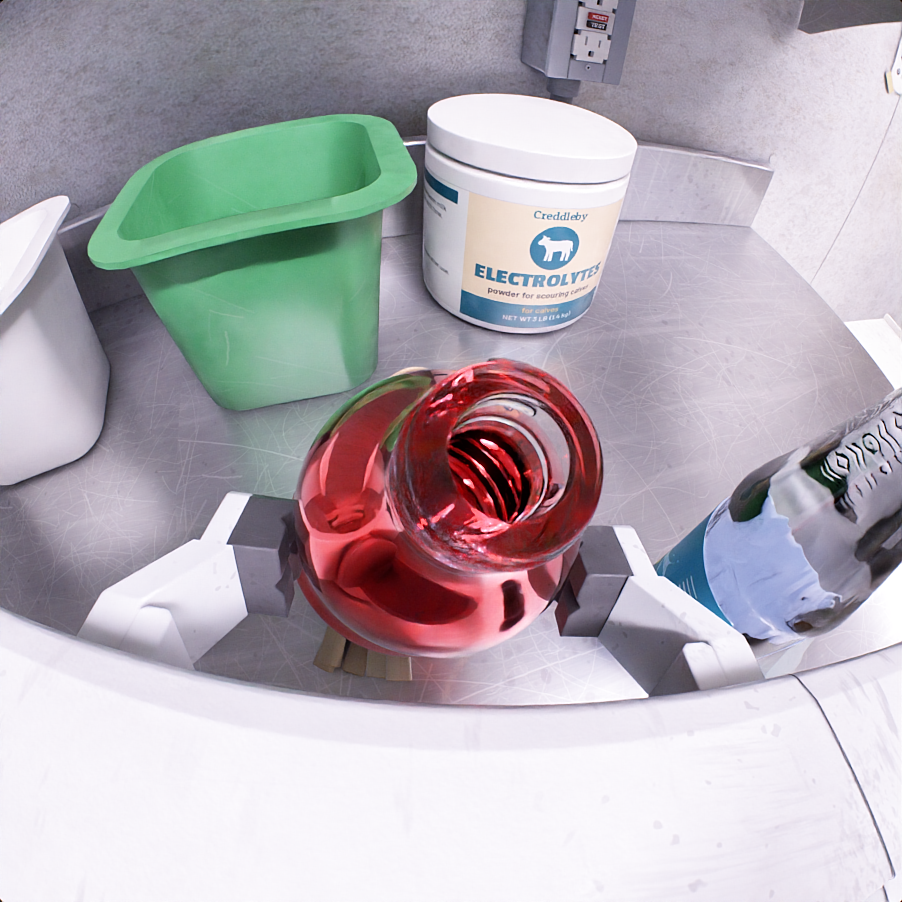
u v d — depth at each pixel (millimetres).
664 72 345
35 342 200
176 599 64
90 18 165
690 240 479
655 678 76
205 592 70
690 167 432
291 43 261
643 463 301
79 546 243
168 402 310
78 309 262
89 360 277
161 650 53
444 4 264
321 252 214
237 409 301
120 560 242
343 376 301
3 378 189
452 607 61
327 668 212
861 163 467
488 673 225
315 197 301
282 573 79
